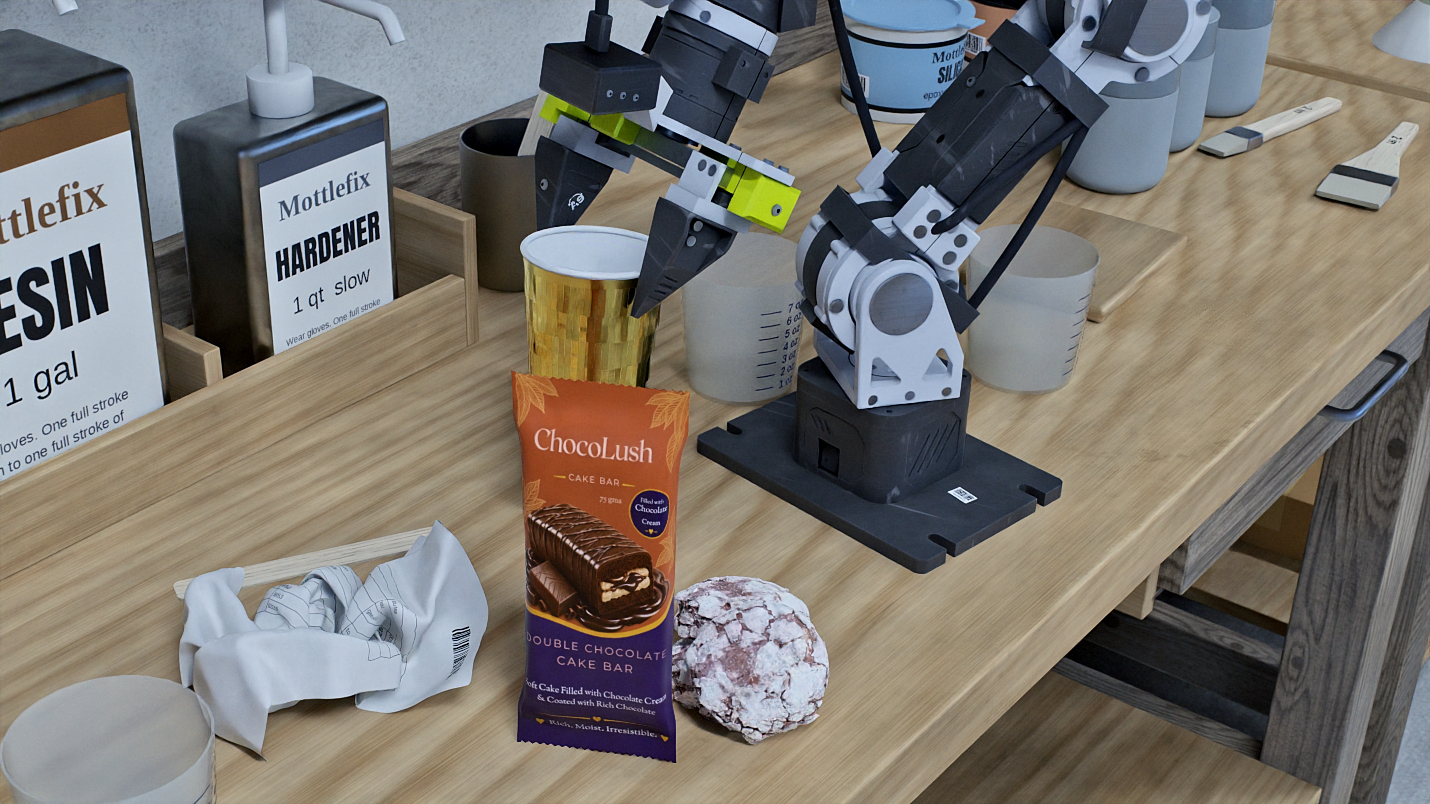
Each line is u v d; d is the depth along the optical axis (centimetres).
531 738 92.1
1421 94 178.2
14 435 102.7
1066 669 216.1
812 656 91.4
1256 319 134.8
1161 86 148.8
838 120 166.2
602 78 91.1
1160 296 137.6
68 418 105.2
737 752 92.2
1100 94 149.5
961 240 104.7
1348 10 198.4
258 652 90.3
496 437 117.4
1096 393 124.6
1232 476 121.3
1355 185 154.2
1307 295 138.5
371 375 120.9
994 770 197.4
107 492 106.6
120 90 101.1
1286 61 184.9
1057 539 109.4
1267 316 135.3
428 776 90.0
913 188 105.0
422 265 127.2
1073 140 103.5
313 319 117.8
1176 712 209.9
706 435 116.5
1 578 102.6
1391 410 176.5
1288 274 141.5
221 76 127.1
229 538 106.9
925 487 112.0
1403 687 208.4
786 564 106.3
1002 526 109.8
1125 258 140.2
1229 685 222.6
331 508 109.9
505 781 89.9
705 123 96.7
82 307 103.6
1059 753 200.1
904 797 95.0
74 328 103.6
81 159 100.4
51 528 104.2
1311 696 193.3
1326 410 145.9
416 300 122.1
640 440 82.5
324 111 114.4
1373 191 153.2
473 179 132.0
